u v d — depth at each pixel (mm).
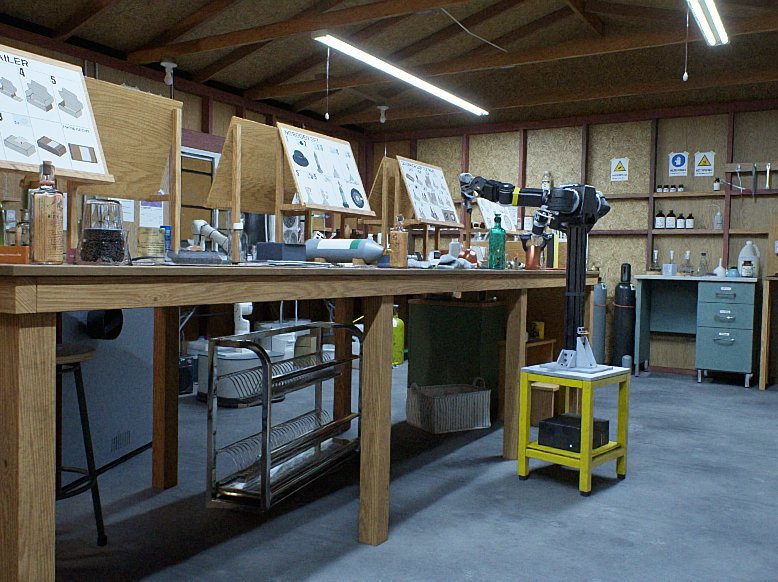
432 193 3359
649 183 6203
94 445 2854
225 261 2468
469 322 4221
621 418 3002
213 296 1566
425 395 3781
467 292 4316
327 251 2441
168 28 4954
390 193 3397
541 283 3416
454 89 7264
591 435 2764
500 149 7015
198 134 5644
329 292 1937
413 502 2654
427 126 7436
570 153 6651
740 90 5895
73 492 2008
